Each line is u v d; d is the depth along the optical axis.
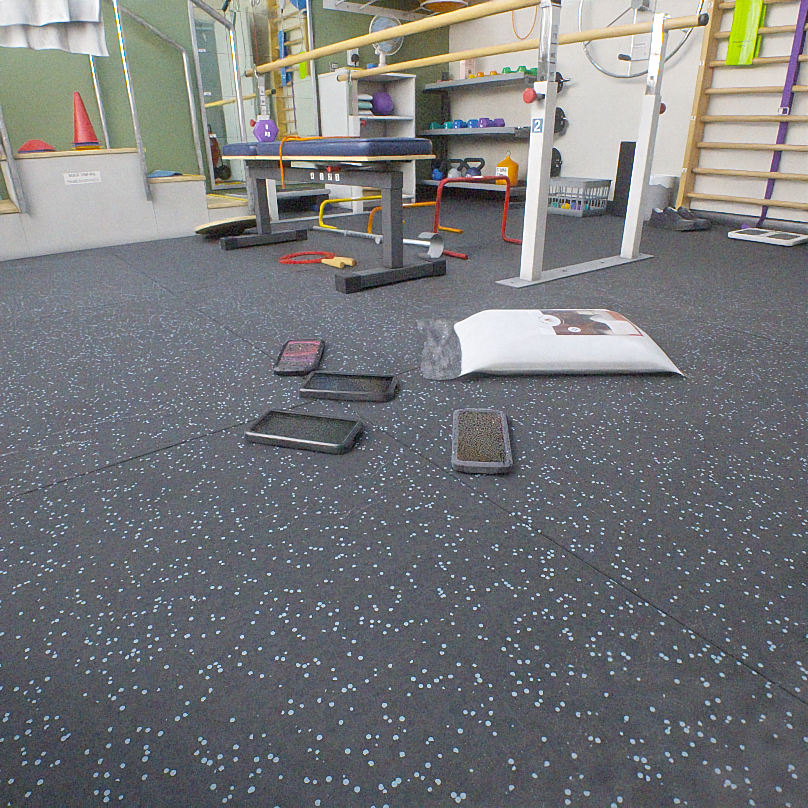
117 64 2.955
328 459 0.796
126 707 0.438
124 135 3.109
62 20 2.100
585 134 3.564
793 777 0.375
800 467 0.756
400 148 1.563
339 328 1.354
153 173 3.040
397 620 0.525
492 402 0.963
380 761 0.400
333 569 0.590
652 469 0.760
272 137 2.142
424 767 0.395
